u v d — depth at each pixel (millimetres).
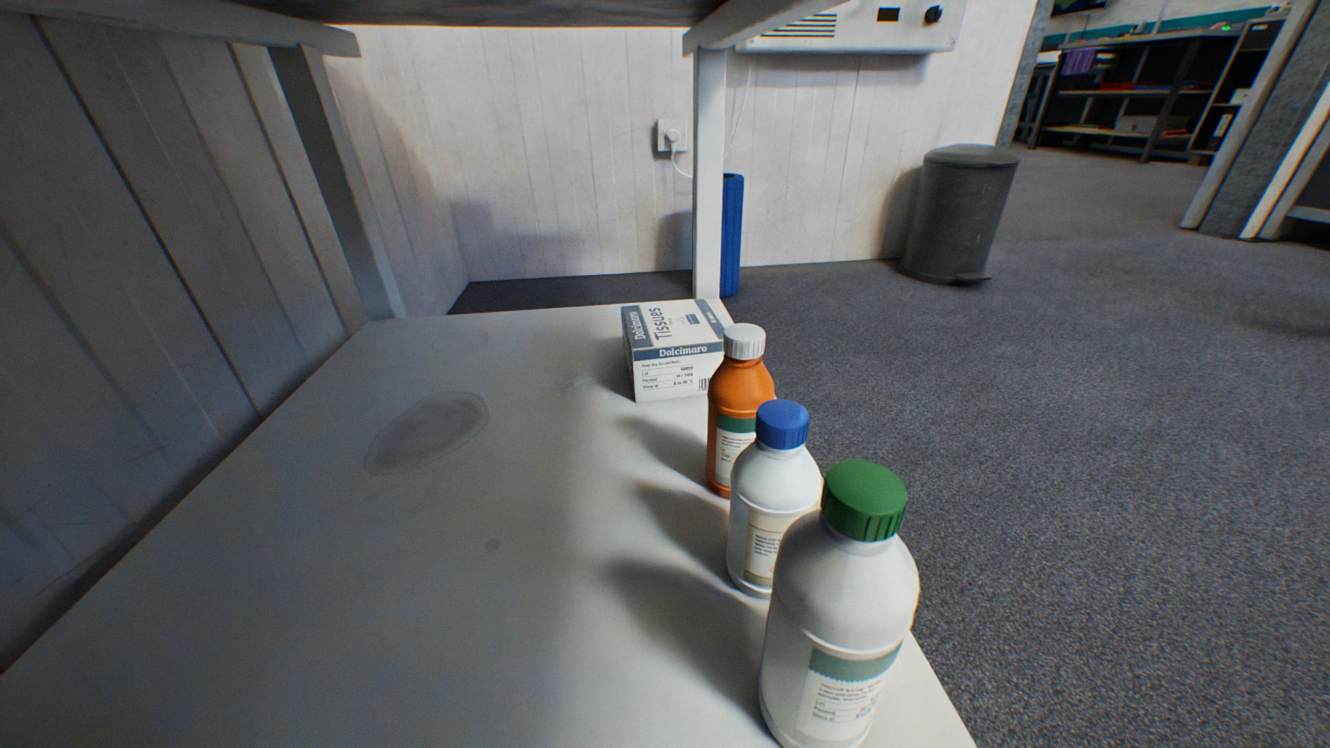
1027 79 1458
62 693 276
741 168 1467
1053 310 1282
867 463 195
